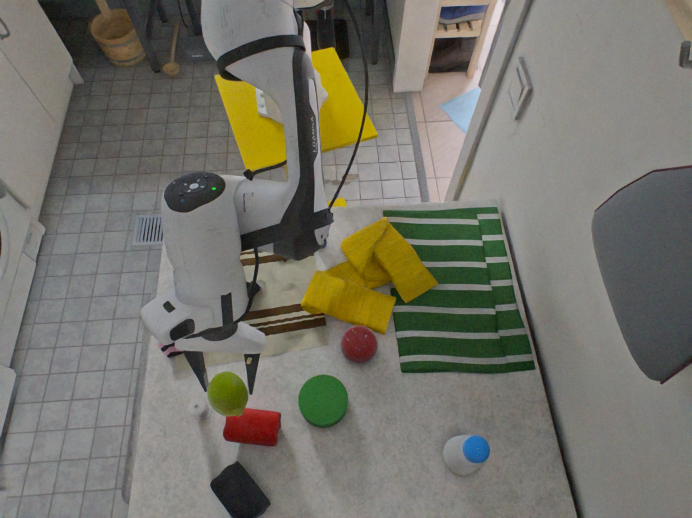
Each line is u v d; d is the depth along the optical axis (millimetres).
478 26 2237
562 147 783
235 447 819
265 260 982
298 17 1042
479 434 831
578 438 783
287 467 805
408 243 982
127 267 1976
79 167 2208
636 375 625
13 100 1848
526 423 840
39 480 1613
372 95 2426
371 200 2134
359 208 1043
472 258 984
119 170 2202
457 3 2110
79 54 2547
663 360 509
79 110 2367
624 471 663
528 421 841
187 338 625
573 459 803
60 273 1962
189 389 863
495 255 990
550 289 851
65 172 2194
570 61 745
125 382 1762
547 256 856
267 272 970
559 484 796
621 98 625
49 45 2117
